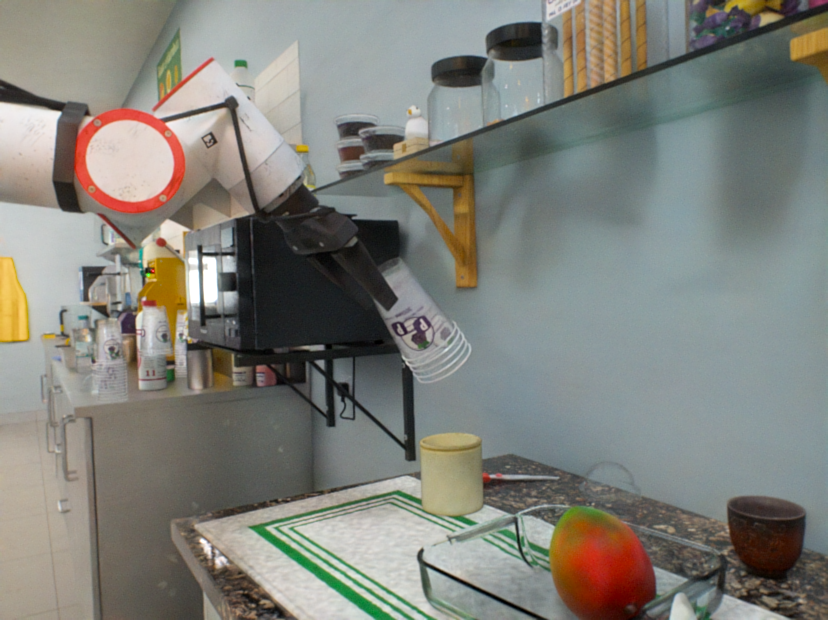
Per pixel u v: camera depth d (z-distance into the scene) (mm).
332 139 1889
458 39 1339
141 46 4177
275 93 2274
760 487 826
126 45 4152
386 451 1688
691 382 905
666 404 942
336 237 686
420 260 1503
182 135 636
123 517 1845
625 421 1008
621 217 997
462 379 1380
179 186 534
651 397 964
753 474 833
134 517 1859
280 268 1393
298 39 2078
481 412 1327
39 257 6462
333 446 1981
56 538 3342
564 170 1097
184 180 645
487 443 1314
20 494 4100
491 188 1267
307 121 2044
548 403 1155
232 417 1990
